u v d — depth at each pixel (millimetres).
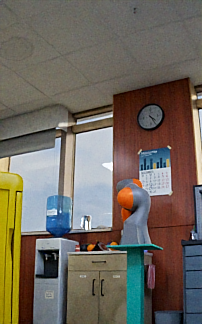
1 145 4696
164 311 2973
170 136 3607
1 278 2354
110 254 3067
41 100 4239
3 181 2540
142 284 2471
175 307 3081
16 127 4556
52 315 3186
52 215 3551
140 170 3655
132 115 3895
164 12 2776
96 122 4341
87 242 3703
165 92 3781
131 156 3754
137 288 2422
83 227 3853
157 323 2783
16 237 2475
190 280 2600
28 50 3295
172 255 3243
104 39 3141
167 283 3185
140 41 3156
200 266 2597
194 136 3479
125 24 2938
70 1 2674
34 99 4215
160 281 3222
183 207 3330
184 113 3605
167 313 2773
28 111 4513
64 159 4274
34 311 3289
